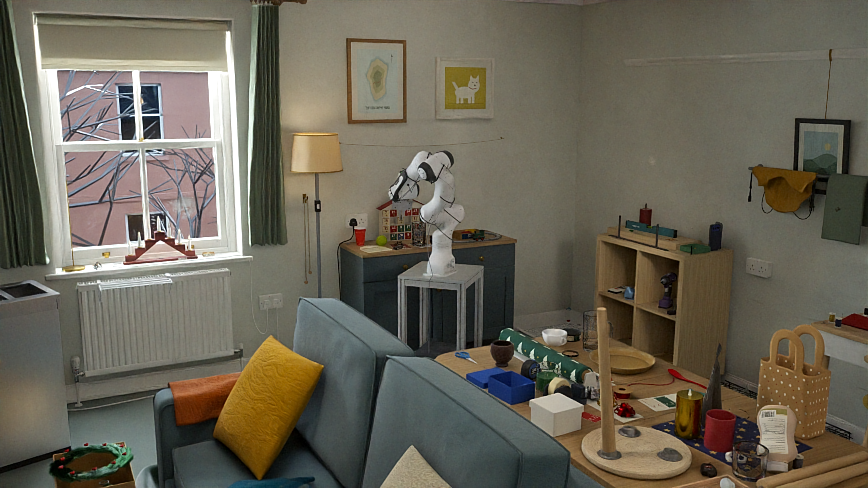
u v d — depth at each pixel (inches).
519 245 221.74
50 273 167.24
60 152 170.17
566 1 213.86
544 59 214.86
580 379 104.52
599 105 214.57
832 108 152.19
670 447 85.67
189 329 179.70
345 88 190.21
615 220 212.60
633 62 200.04
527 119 215.69
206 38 177.10
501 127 212.32
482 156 211.16
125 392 177.70
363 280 183.57
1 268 162.80
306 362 107.83
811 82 155.80
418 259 189.31
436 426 80.01
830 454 86.21
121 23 167.17
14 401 141.12
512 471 68.77
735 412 97.33
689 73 184.37
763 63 165.59
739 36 170.57
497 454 70.38
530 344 114.73
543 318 220.30
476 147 209.82
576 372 104.51
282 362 109.57
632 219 206.44
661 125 194.02
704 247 173.86
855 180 144.94
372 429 93.64
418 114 200.33
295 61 183.48
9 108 153.87
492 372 108.49
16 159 156.37
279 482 100.23
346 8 186.89
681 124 188.01
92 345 170.38
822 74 153.50
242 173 182.32
